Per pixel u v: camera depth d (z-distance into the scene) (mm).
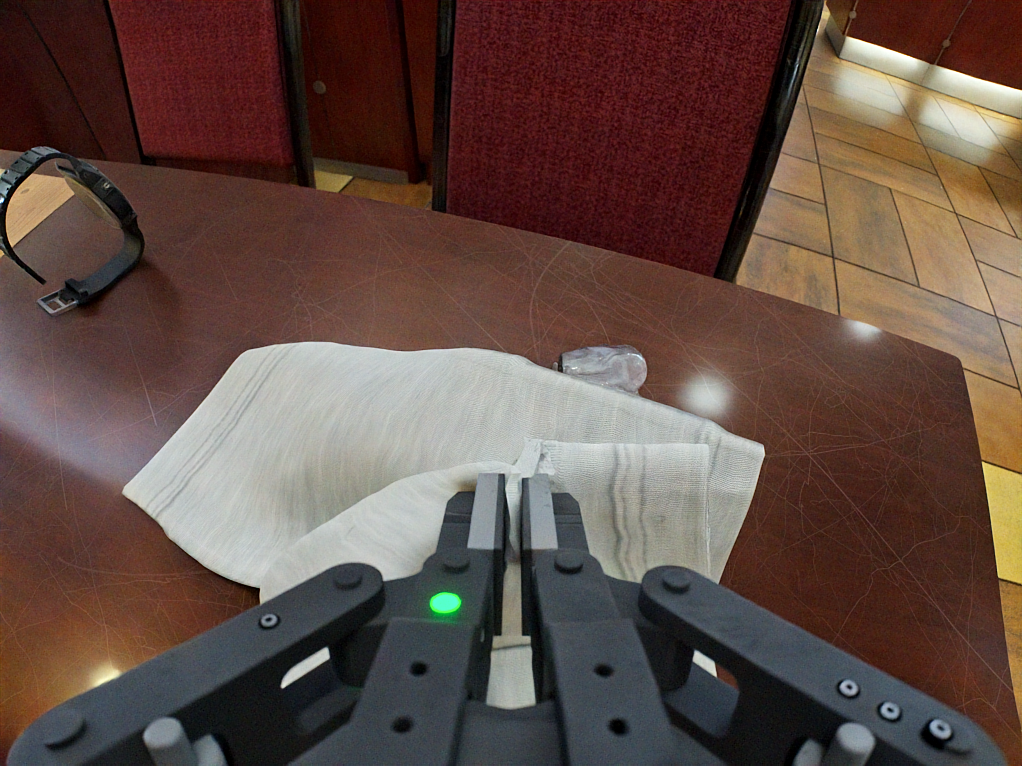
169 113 746
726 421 225
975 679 155
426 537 135
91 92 823
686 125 491
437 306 263
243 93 698
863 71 2578
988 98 2435
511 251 288
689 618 79
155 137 783
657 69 467
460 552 95
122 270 279
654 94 483
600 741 52
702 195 528
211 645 70
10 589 170
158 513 189
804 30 404
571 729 54
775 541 192
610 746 52
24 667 154
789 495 204
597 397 146
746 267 1418
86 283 271
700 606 81
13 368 239
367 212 310
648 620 86
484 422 150
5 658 155
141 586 177
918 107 2331
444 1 509
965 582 177
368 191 1606
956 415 227
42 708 146
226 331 253
